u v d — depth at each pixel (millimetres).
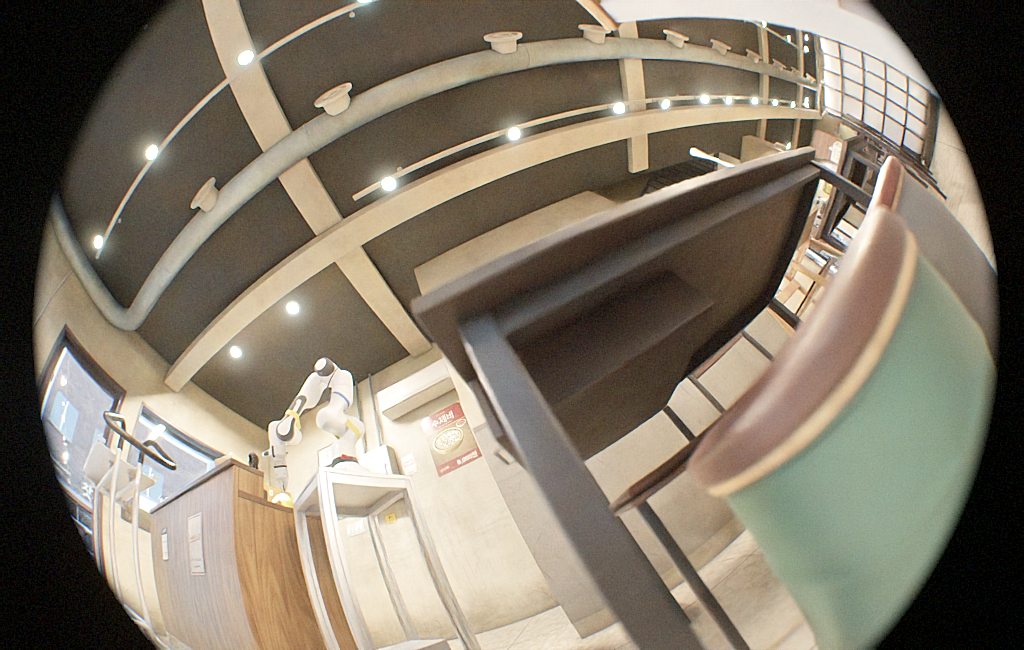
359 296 2366
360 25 972
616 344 383
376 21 998
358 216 1727
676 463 421
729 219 360
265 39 679
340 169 1629
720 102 2414
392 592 772
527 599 1388
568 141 1987
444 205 2200
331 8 770
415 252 2360
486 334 300
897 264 59
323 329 2380
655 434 1124
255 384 2301
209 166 1026
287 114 1167
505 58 1354
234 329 1654
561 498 182
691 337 428
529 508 1056
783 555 107
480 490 1997
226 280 1594
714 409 1105
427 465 2217
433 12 1099
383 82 1352
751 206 368
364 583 1561
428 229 2277
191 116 634
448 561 1658
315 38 888
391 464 2177
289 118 1194
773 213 525
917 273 50
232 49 547
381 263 2275
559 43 1378
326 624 472
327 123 1201
